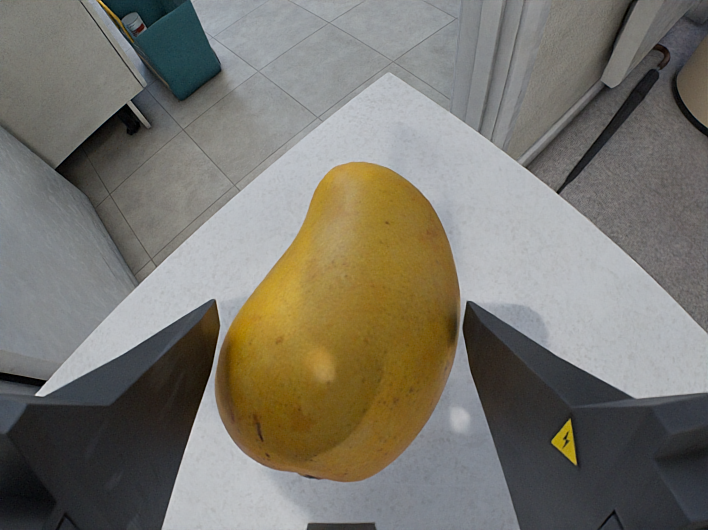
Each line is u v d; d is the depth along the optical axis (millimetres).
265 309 118
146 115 1358
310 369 105
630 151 1099
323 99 1274
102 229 1164
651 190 1050
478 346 114
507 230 217
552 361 89
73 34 904
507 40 553
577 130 1141
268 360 109
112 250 1113
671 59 1208
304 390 105
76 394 71
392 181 136
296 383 105
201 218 1178
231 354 117
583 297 200
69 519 55
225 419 115
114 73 1085
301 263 122
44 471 50
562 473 74
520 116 813
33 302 536
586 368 188
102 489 65
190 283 228
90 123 1141
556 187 1087
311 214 140
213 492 188
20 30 799
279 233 232
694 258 968
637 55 876
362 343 108
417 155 239
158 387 88
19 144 927
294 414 104
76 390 72
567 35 675
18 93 896
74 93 1029
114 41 1012
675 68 1193
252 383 109
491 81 651
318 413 104
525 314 201
